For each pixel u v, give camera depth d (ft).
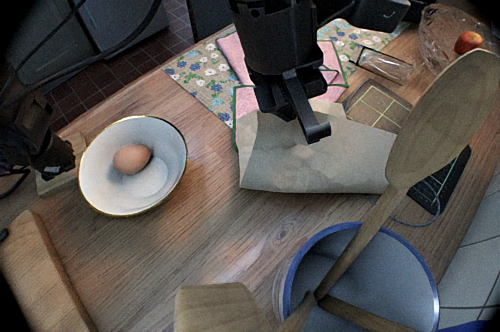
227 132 1.349
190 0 4.584
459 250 1.051
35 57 4.527
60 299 0.889
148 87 1.492
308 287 0.985
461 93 0.326
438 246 1.083
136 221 1.120
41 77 4.911
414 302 0.608
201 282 1.011
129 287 0.991
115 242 1.074
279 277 0.748
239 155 1.224
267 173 0.988
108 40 5.368
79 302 0.929
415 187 1.208
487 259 0.816
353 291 0.978
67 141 1.215
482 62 0.282
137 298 0.973
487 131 1.398
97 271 1.014
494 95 0.315
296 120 0.937
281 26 0.496
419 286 0.593
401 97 1.493
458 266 0.966
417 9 1.714
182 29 6.424
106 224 1.109
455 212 1.159
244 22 0.504
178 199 1.172
